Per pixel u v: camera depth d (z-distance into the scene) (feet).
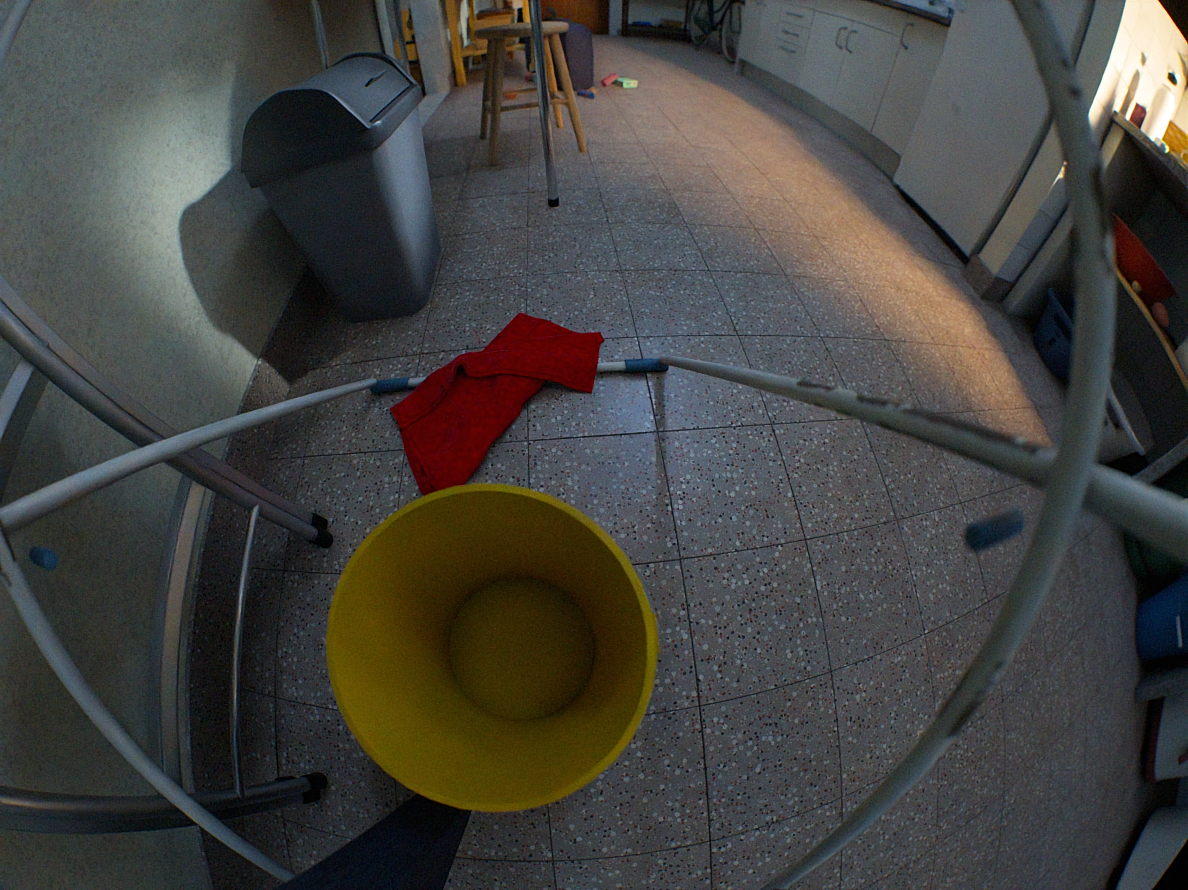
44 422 0.580
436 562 1.301
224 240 1.535
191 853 0.589
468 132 4.338
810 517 1.805
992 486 1.820
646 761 1.310
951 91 2.212
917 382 2.233
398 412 2.087
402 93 1.670
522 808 0.682
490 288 2.613
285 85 1.659
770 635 1.544
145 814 0.351
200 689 1.126
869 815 0.402
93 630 0.673
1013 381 2.286
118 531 0.915
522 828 1.162
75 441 0.731
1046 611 1.336
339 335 2.458
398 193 1.810
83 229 0.627
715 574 1.695
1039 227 1.891
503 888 1.000
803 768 1.223
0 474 0.306
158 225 1.042
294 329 2.293
